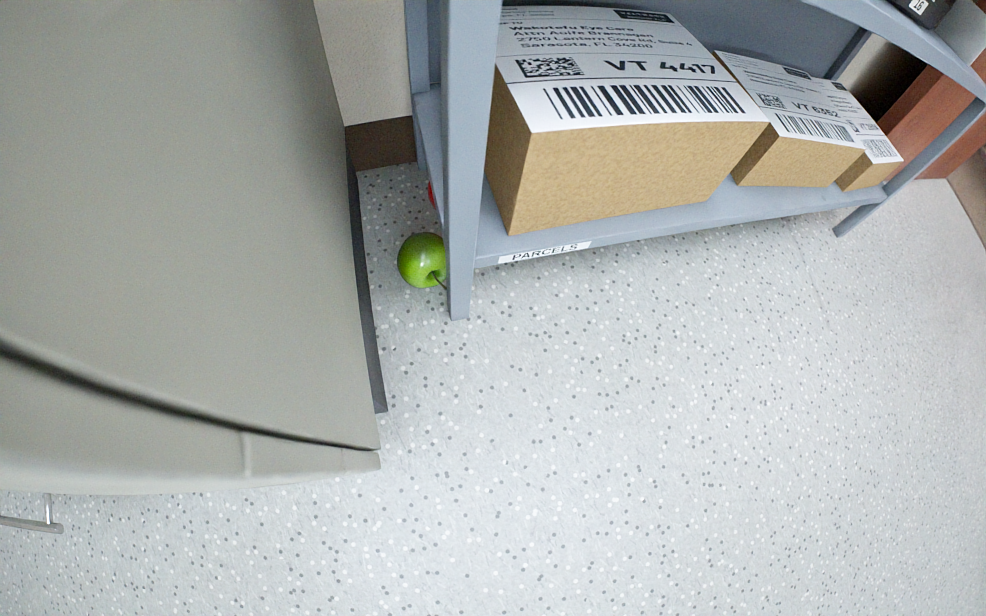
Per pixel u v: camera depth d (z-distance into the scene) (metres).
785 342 0.542
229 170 0.134
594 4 0.417
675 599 0.381
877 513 0.417
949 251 0.712
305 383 0.188
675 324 0.541
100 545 0.332
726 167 0.373
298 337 0.193
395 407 0.468
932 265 0.672
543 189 0.333
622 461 0.457
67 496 0.348
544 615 0.373
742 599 0.376
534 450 0.458
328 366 0.240
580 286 0.555
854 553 0.391
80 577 0.300
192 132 0.105
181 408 0.086
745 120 0.303
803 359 0.531
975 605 0.278
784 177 0.447
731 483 0.447
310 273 0.240
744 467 0.457
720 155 0.349
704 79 0.324
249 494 0.404
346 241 0.405
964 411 0.498
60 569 0.294
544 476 0.446
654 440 0.470
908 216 0.736
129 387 0.064
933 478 0.436
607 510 0.431
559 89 0.290
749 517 0.426
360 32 0.399
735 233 0.623
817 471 0.453
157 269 0.082
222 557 0.364
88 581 0.301
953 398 0.512
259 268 0.156
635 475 0.450
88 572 0.308
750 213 0.438
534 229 0.393
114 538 0.342
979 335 0.596
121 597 0.306
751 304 0.566
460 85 0.191
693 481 0.448
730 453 0.465
